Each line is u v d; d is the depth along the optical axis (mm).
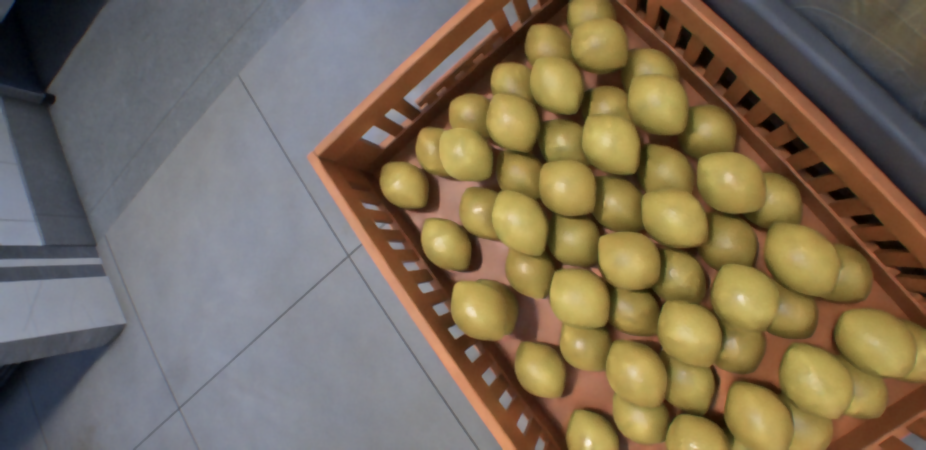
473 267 503
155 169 939
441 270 515
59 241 919
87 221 1014
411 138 536
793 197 356
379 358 714
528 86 449
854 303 377
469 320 384
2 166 915
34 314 783
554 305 382
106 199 996
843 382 299
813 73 282
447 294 478
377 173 554
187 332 867
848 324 313
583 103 437
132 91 994
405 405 693
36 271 837
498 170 454
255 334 805
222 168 865
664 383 350
